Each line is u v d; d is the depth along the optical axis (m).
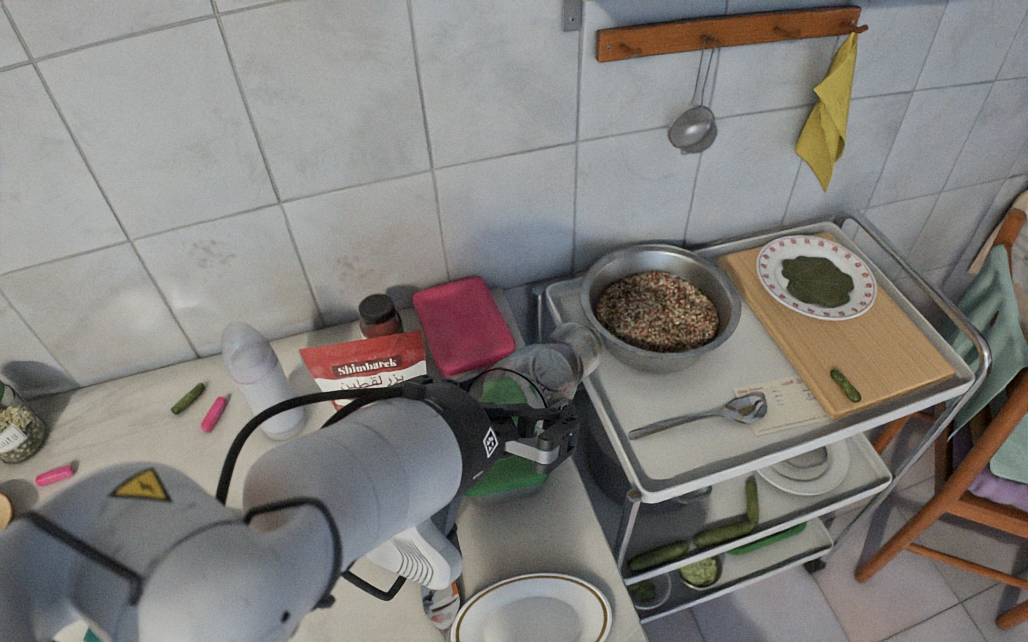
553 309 0.970
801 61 0.851
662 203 0.981
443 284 0.920
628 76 0.798
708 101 0.861
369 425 0.329
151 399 0.879
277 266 0.858
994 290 1.001
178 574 0.198
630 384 0.897
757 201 1.039
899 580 1.394
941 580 1.382
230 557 0.209
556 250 0.991
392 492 0.309
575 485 0.768
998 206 1.269
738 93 0.864
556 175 0.884
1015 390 0.864
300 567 0.231
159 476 0.233
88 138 0.646
